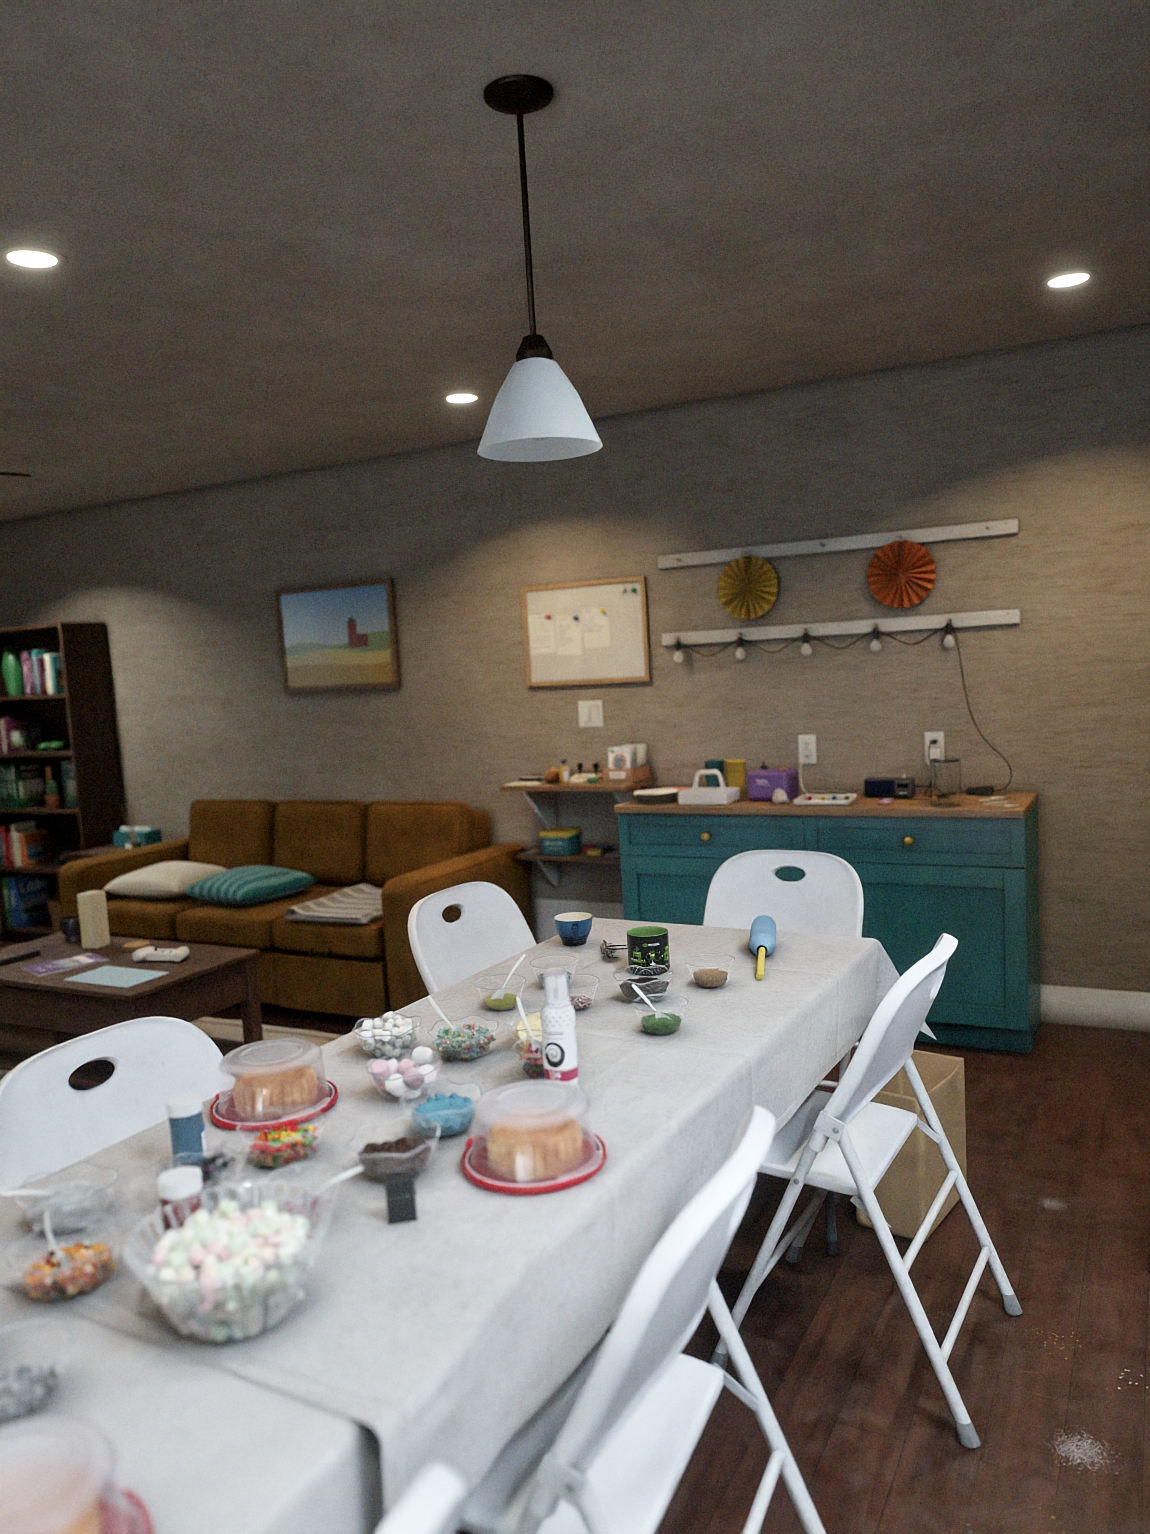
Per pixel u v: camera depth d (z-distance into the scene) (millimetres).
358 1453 1038
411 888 4292
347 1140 1659
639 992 2097
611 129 2130
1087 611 3905
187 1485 964
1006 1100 3449
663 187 2408
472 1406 1164
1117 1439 1978
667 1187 1625
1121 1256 2554
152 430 4413
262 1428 1032
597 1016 2168
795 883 3226
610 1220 1469
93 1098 1882
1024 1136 3194
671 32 1811
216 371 3629
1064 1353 2222
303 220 2470
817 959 2474
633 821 4354
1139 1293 2408
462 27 1762
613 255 2796
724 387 4257
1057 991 4092
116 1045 1947
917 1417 2064
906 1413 2076
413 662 5268
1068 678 3959
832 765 4392
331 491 5373
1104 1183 2896
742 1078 1876
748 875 3293
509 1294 1259
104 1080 3771
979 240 2842
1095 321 3648
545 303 3138
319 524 5430
